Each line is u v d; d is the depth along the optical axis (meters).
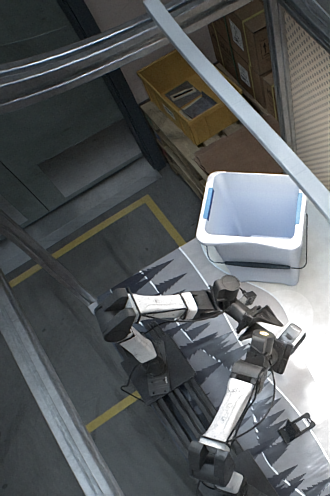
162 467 2.336
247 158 2.260
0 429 2.393
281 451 1.471
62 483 2.308
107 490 0.685
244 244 1.334
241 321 1.267
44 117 2.359
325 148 1.412
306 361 1.566
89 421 2.408
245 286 1.654
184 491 2.299
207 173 2.237
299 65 1.229
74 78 0.973
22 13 2.096
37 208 2.723
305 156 1.576
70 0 1.990
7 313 0.775
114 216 2.801
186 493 2.296
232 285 1.237
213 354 1.573
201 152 2.283
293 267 1.478
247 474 1.404
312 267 1.678
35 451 2.358
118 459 2.348
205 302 1.254
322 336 1.594
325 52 1.089
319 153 1.469
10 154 2.399
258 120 0.883
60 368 2.499
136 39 0.983
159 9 0.977
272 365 1.203
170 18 0.971
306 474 1.449
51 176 2.617
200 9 1.014
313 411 1.511
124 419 2.412
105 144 2.681
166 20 0.969
